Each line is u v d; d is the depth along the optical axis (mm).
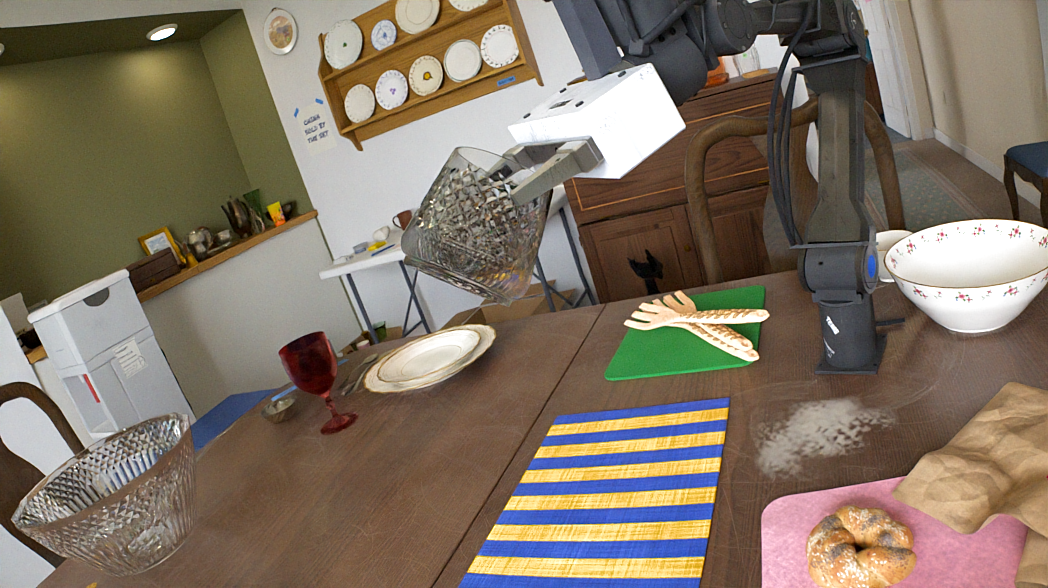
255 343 3073
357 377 1244
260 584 651
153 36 2912
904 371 642
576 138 390
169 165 3162
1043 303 640
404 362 1187
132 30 2713
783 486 551
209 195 3406
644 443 699
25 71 2384
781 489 548
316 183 3523
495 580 558
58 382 2067
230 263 3003
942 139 4297
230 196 3384
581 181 2499
